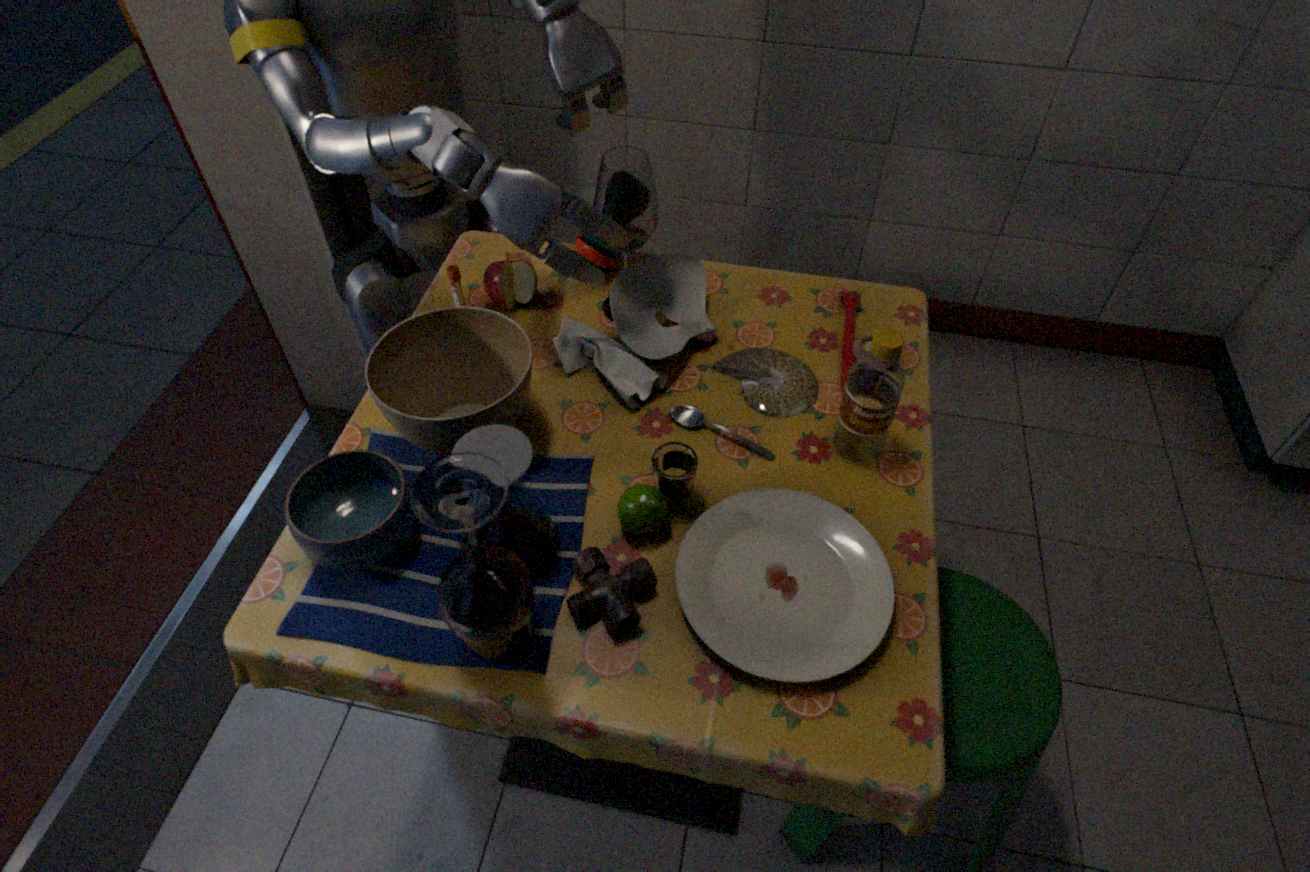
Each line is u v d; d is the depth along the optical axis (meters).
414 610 0.812
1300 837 1.359
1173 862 1.334
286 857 1.341
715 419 0.982
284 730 1.480
